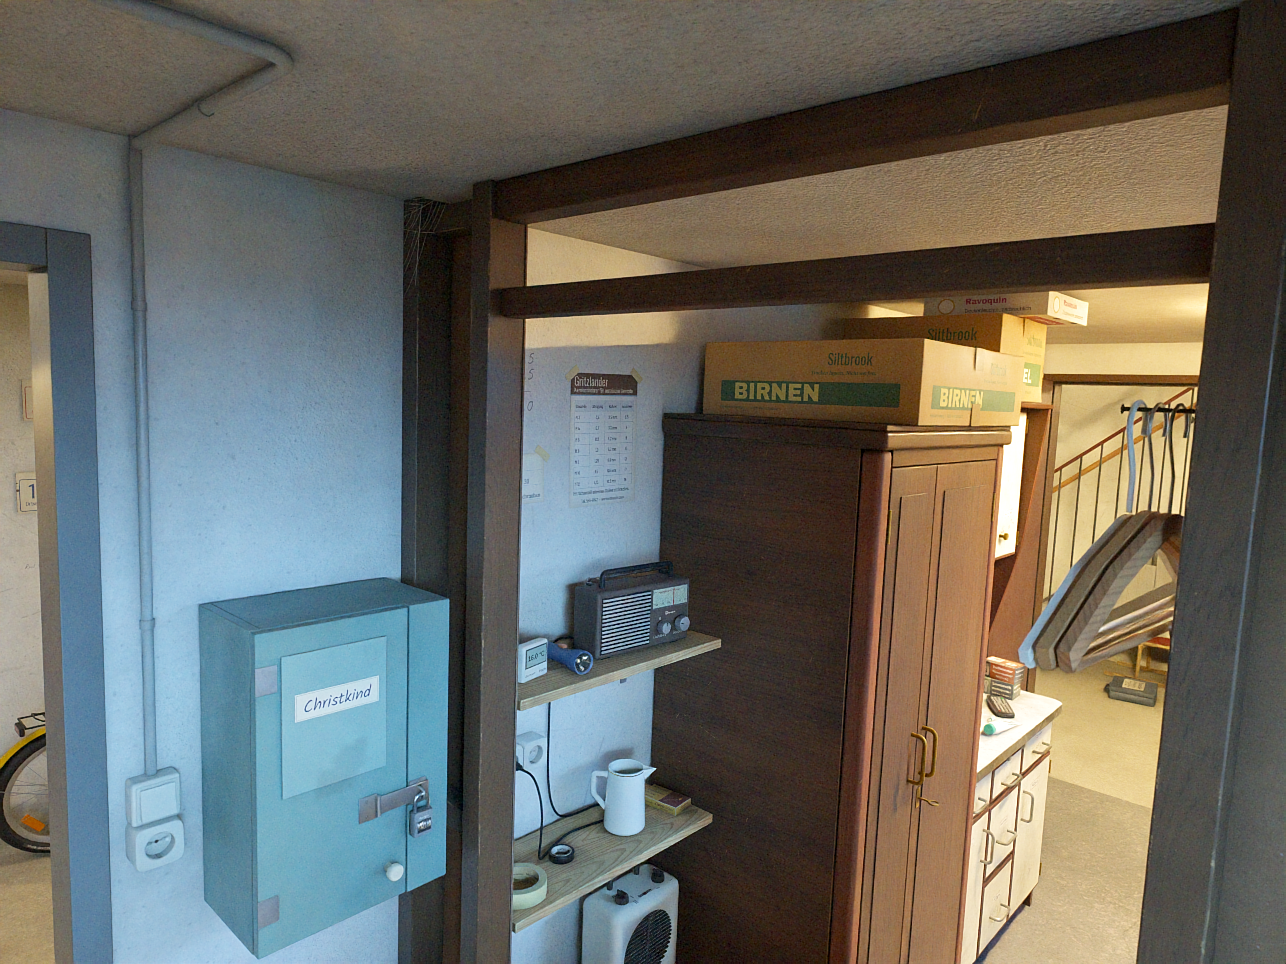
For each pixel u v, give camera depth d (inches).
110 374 45.60
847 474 66.74
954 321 88.08
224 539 50.93
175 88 37.27
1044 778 118.61
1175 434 232.60
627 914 72.69
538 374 67.93
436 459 59.27
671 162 41.65
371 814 50.80
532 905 61.40
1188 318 108.14
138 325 45.72
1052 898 124.62
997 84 30.93
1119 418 241.79
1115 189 47.77
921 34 28.91
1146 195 48.80
